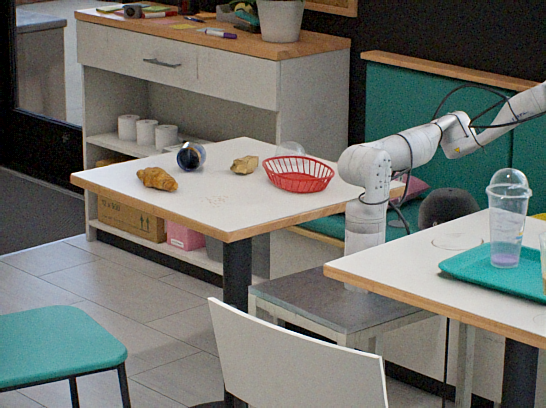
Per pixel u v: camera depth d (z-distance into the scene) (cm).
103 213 535.7
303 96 457.4
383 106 454.7
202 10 518.2
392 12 452.6
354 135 476.4
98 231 544.2
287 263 441.3
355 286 323.9
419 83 441.8
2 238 546.5
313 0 474.8
